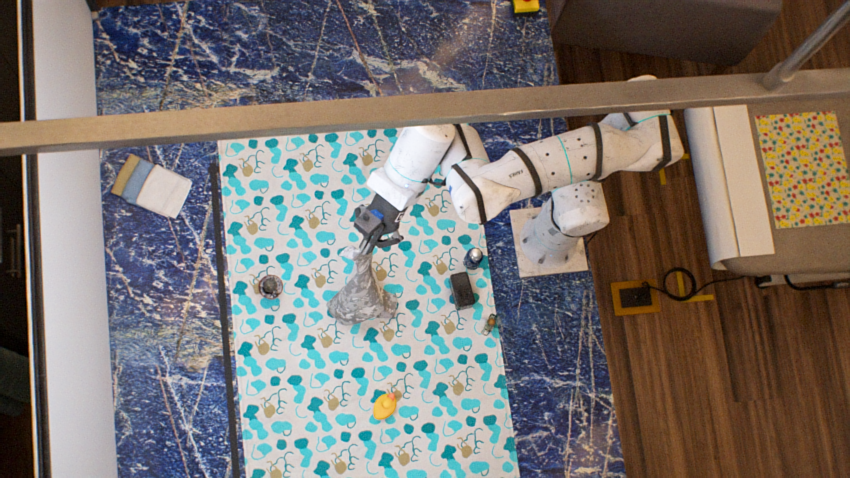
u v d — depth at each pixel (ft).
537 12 9.896
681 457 11.909
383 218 7.191
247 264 9.035
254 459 8.630
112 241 8.982
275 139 9.342
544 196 9.439
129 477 8.506
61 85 7.918
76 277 7.767
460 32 9.772
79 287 7.833
